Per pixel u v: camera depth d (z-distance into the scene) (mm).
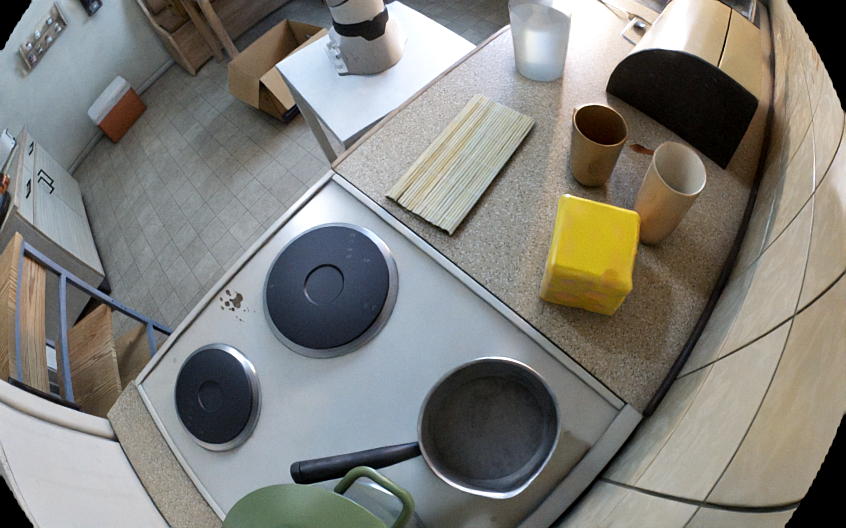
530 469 383
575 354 485
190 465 507
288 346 553
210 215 1809
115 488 425
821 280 153
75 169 2373
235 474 494
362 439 492
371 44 808
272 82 1682
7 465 180
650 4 744
